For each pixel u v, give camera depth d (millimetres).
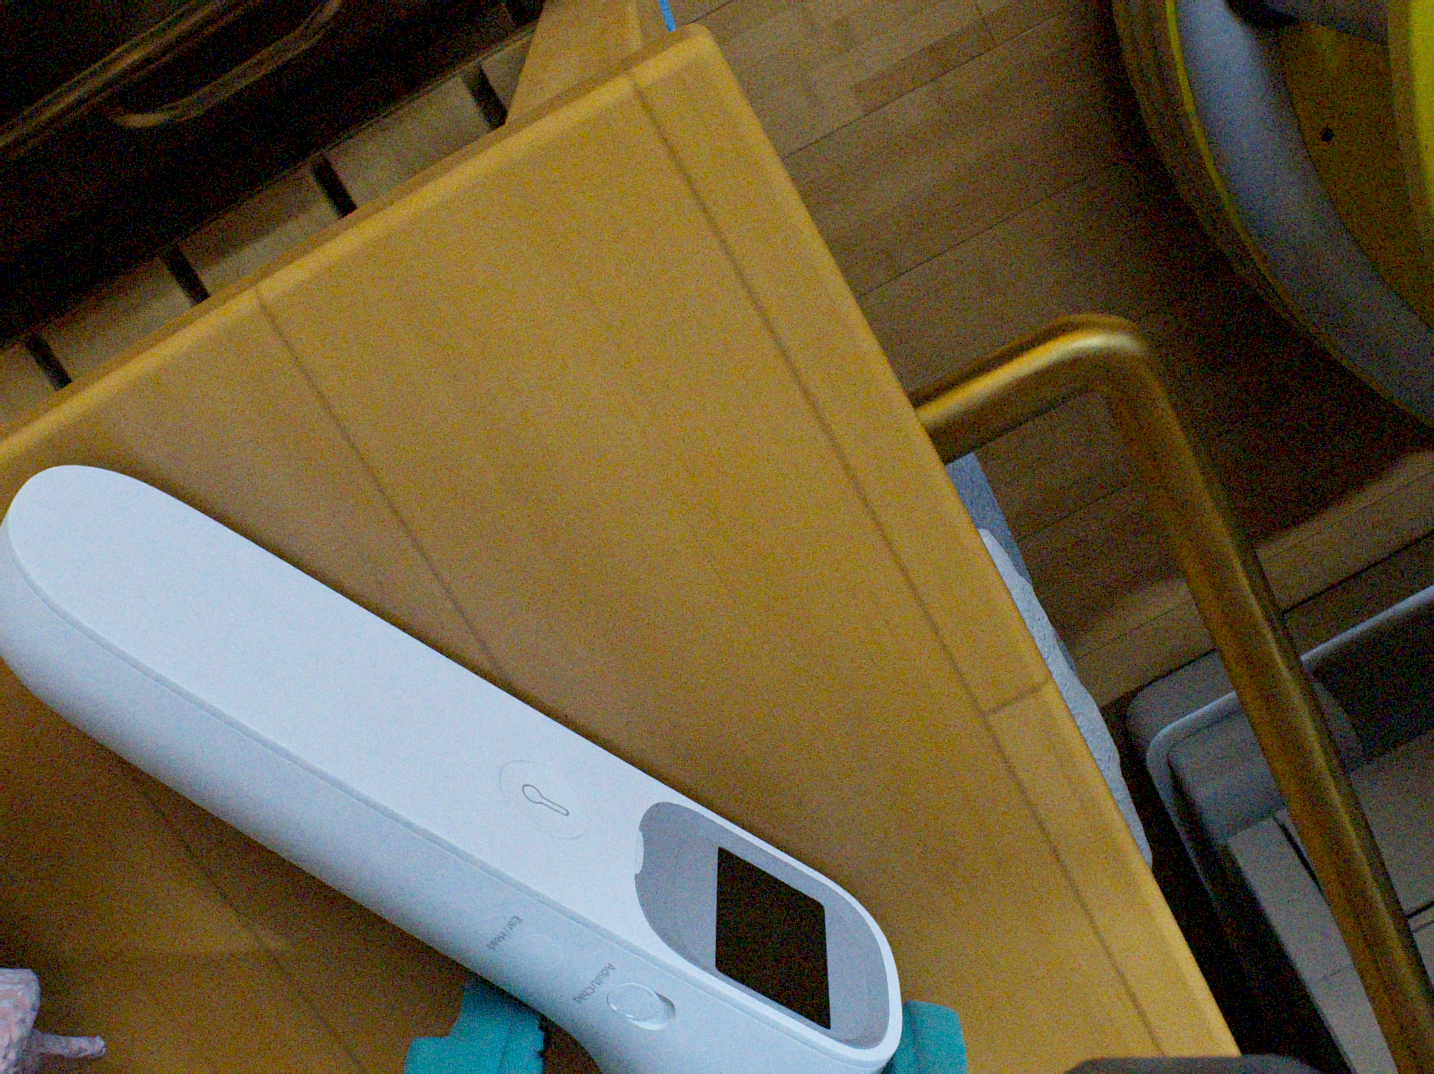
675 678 252
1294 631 1148
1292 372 1112
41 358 529
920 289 1078
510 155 224
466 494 240
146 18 492
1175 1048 283
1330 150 854
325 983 269
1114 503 1138
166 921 263
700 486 242
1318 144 852
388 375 234
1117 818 267
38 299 727
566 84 312
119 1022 270
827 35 1018
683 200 227
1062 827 266
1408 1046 362
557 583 246
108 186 515
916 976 274
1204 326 1097
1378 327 893
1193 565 317
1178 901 1258
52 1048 243
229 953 266
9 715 249
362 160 508
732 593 248
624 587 247
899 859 266
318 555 242
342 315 230
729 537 245
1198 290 1088
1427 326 893
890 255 1070
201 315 233
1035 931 272
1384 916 348
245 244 515
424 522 242
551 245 228
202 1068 274
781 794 260
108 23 491
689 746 257
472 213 226
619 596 247
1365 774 1058
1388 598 1123
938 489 244
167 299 519
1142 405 303
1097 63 1032
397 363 233
